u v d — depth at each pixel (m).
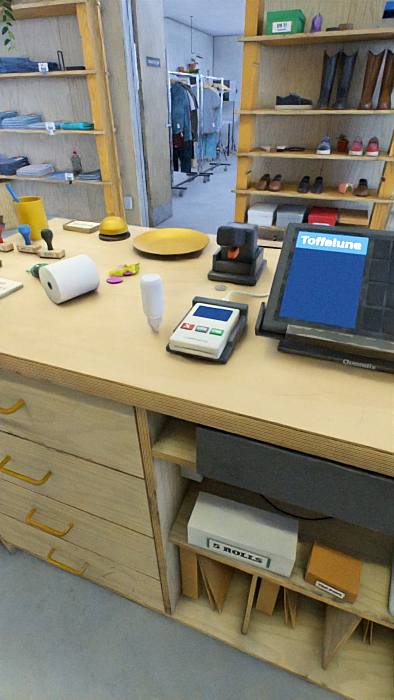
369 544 0.735
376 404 0.423
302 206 3.147
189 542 0.737
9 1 2.737
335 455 0.395
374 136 2.776
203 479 0.865
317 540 0.743
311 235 0.532
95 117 3.101
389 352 0.435
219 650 0.970
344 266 0.499
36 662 0.954
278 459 0.435
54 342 0.539
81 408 0.560
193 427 0.590
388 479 0.392
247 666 0.942
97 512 0.755
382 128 2.732
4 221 4.075
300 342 0.483
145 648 0.975
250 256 0.687
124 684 0.916
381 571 0.693
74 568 1.027
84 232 0.973
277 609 0.964
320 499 0.448
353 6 2.432
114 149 3.346
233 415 0.418
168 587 0.851
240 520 0.708
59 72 2.974
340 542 0.739
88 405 0.549
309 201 3.191
